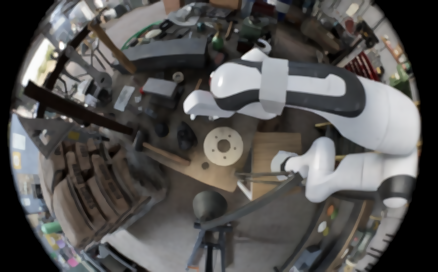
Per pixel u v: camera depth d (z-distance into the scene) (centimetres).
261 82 13.2
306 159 37.7
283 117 145.9
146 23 196.8
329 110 9.0
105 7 172.2
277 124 143.9
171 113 61.4
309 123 145.1
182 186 128.7
